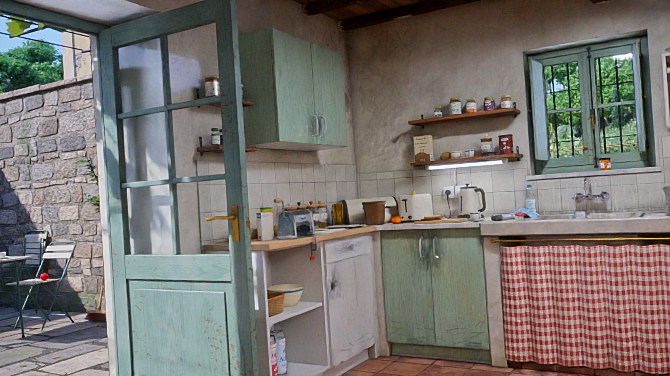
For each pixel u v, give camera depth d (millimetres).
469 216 3847
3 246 7059
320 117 3598
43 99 6607
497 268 3490
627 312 3114
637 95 3579
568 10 3789
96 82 3182
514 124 3979
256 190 3487
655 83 3552
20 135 6837
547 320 3328
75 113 6337
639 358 3124
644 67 3714
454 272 3615
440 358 3741
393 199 4242
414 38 4331
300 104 3434
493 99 4048
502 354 3487
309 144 3538
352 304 3591
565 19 3800
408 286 3773
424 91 4300
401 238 3790
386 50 4447
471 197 3855
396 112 4417
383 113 4471
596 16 3707
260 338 2899
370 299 3801
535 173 4072
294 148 3754
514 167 3976
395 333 3827
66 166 6426
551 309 3331
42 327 5434
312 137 3520
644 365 3099
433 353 3766
